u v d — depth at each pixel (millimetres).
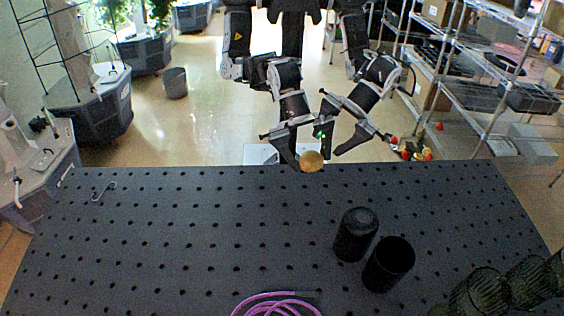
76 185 638
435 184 682
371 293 473
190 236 556
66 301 417
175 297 455
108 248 515
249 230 575
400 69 517
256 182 676
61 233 525
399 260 465
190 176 683
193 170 699
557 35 929
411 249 428
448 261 514
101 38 2589
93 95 1568
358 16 675
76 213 572
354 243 474
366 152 1969
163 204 614
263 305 453
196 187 657
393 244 459
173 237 551
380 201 640
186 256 521
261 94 2520
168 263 506
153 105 2377
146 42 2435
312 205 629
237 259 524
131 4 2104
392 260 484
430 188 671
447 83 1802
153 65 2690
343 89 2645
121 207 598
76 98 1549
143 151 1914
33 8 1507
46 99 1563
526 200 1624
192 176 683
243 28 669
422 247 544
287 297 470
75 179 654
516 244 530
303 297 470
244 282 489
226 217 597
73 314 396
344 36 709
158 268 495
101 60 2653
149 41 2453
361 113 554
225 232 569
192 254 526
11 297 388
